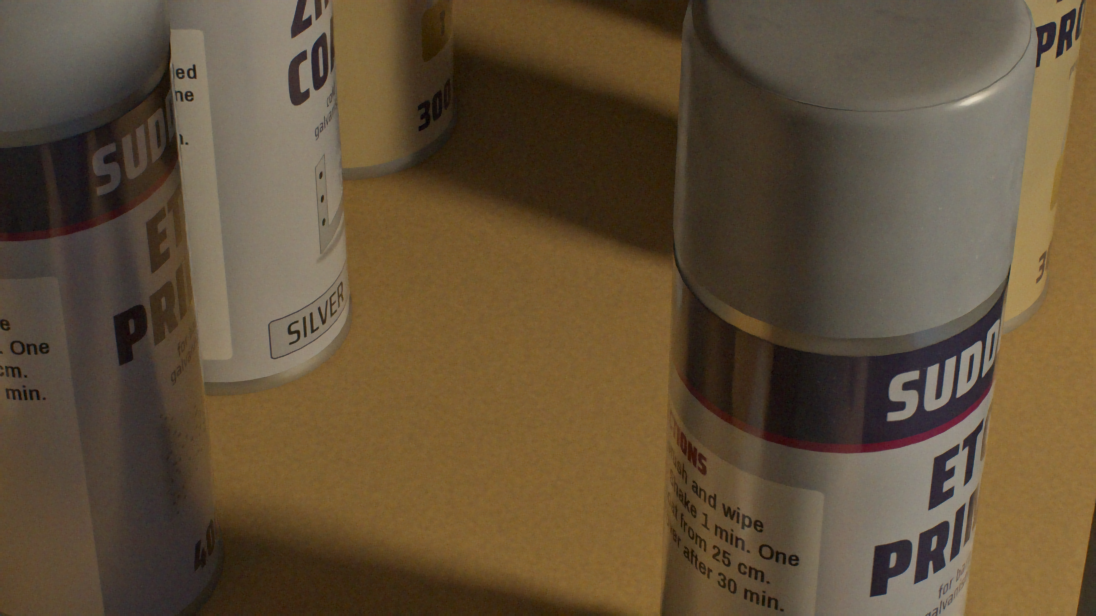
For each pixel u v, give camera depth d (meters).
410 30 0.774
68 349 0.588
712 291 0.509
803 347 0.503
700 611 0.560
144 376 0.604
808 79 0.476
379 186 0.793
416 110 0.792
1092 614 0.433
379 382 0.724
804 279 0.493
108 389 0.599
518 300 0.752
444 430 0.709
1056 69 0.693
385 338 0.738
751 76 0.478
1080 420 0.713
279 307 0.708
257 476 0.695
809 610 0.543
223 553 0.671
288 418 0.712
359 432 0.708
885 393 0.509
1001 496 0.690
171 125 0.584
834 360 0.503
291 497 0.689
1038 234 0.728
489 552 0.673
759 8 0.494
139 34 0.558
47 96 0.549
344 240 0.726
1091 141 0.812
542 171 0.799
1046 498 0.689
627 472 0.696
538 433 0.708
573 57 0.847
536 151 0.807
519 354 0.733
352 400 0.718
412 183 0.794
